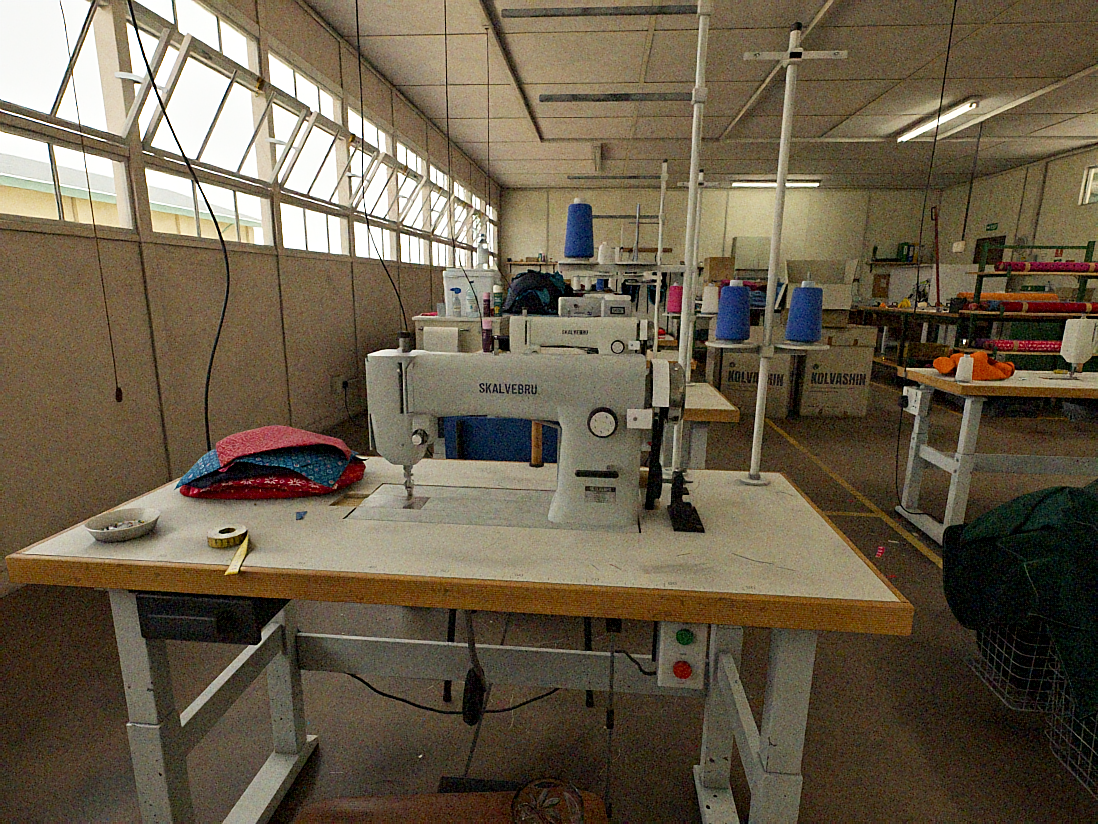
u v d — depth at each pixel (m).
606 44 4.805
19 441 2.222
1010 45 4.709
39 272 2.279
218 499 1.057
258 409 3.772
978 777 1.431
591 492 0.966
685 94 1.083
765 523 0.986
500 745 1.508
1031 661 1.629
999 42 4.655
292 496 1.067
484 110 6.684
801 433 4.801
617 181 11.106
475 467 1.263
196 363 3.180
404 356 0.953
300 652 1.381
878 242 11.641
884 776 1.430
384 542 0.892
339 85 4.751
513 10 1.078
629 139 7.853
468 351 4.477
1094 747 1.393
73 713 1.597
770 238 11.511
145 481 2.849
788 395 5.391
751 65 5.213
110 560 0.823
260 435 1.137
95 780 1.385
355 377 5.249
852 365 5.316
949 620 2.110
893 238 11.603
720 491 1.137
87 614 2.068
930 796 1.375
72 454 2.448
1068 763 1.445
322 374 4.624
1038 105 6.213
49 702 1.637
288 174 3.891
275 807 1.298
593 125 7.244
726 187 11.595
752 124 7.096
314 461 1.090
